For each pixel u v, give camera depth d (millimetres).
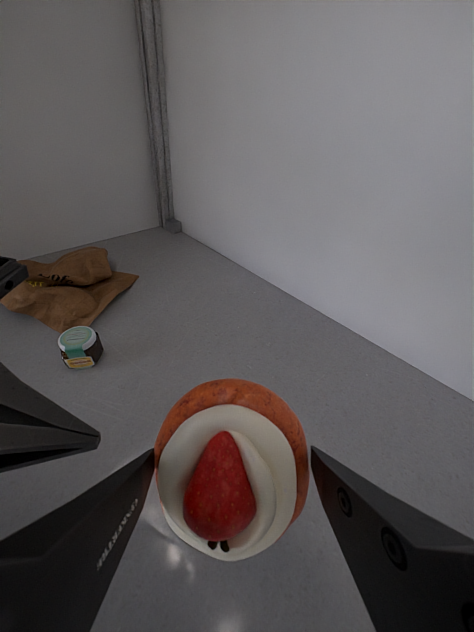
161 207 797
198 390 116
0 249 573
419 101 335
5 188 526
